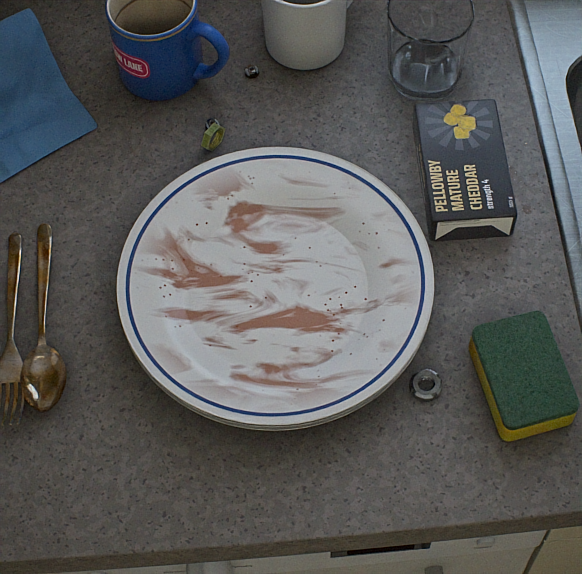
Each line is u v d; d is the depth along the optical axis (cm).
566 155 116.6
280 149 113.4
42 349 106.9
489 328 104.8
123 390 106.3
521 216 113.8
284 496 101.5
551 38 123.4
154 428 104.6
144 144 118.3
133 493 101.9
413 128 117.4
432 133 113.9
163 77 117.2
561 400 101.6
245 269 109.7
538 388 102.1
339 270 109.5
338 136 118.3
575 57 122.2
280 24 116.6
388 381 102.3
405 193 115.1
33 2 127.2
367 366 103.5
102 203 115.2
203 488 102.0
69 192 115.9
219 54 115.1
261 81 121.5
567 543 119.4
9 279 110.9
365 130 118.5
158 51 113.9
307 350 105.9
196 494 101.7
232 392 102.7
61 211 114.9
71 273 111.7
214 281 109.2
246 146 117.9
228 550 100.4
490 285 110.4
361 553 113.3
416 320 105.1
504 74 121.5
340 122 119.0
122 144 118.3
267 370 105.1
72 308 110.1
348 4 123.0
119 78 122.1
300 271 109.5
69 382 106.7
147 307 106.5
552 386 102.2
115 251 112.7
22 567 100.5
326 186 112.1
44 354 107.0
